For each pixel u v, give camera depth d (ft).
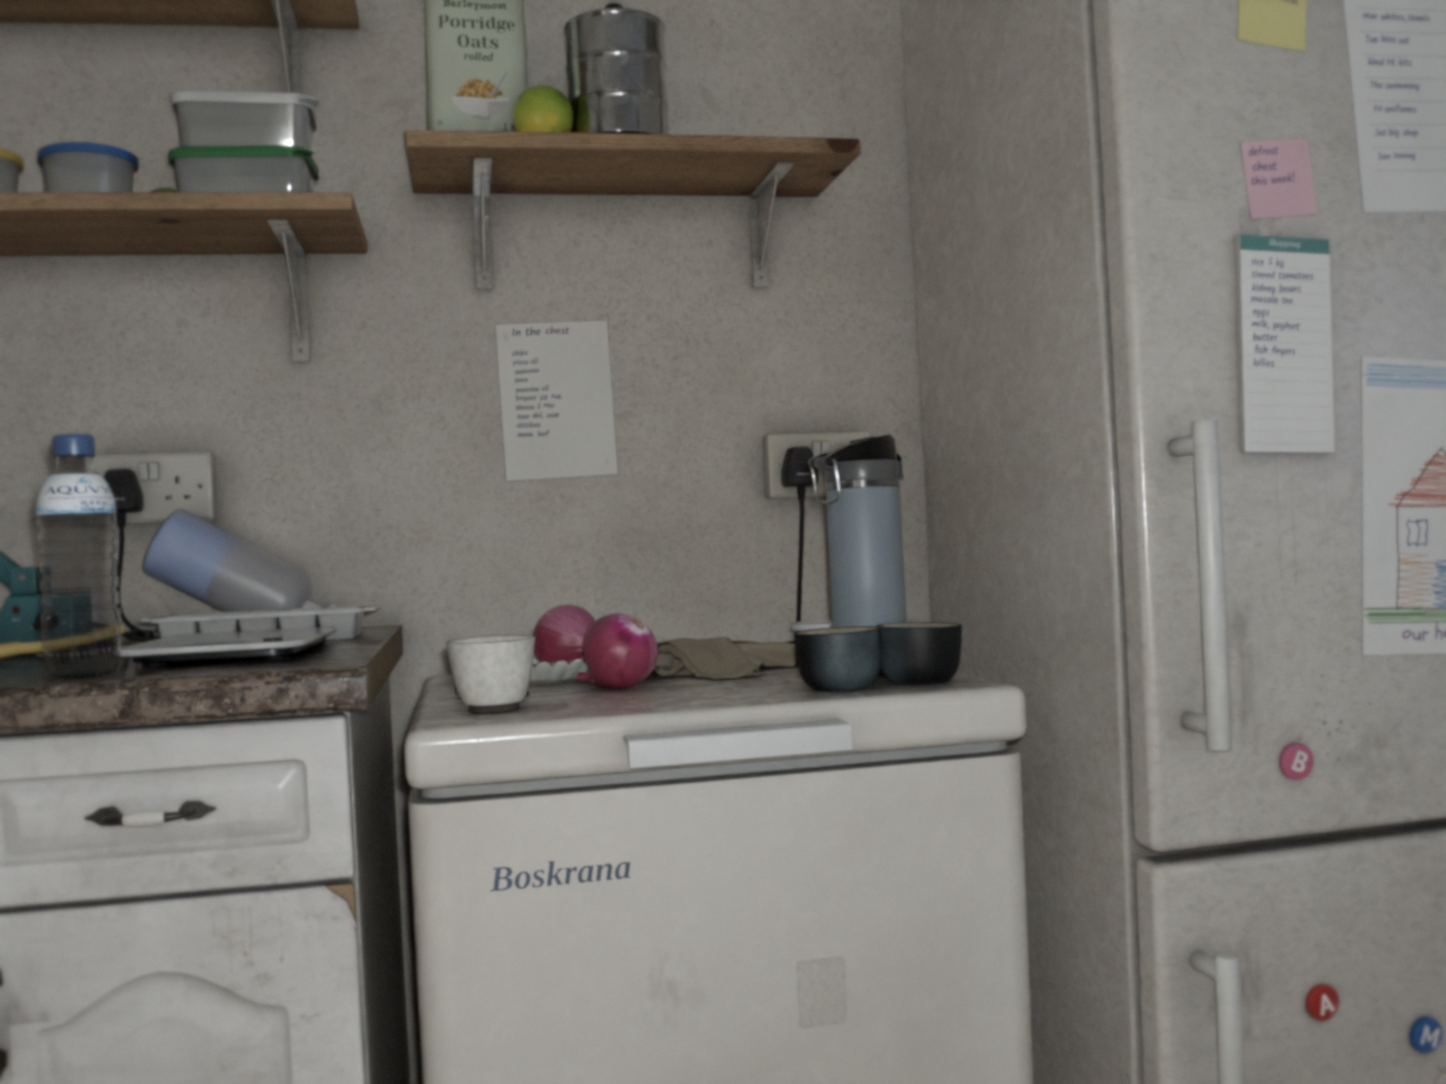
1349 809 3.948
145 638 4.733
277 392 5.241
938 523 5.459
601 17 4.963
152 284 5.145
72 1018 3.284
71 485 3.384
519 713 3.754
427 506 5.361
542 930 3.555
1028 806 4.683
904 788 3.782
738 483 5.640
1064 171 4.183
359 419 5.308
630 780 3.652
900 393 5.803
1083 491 4.161
